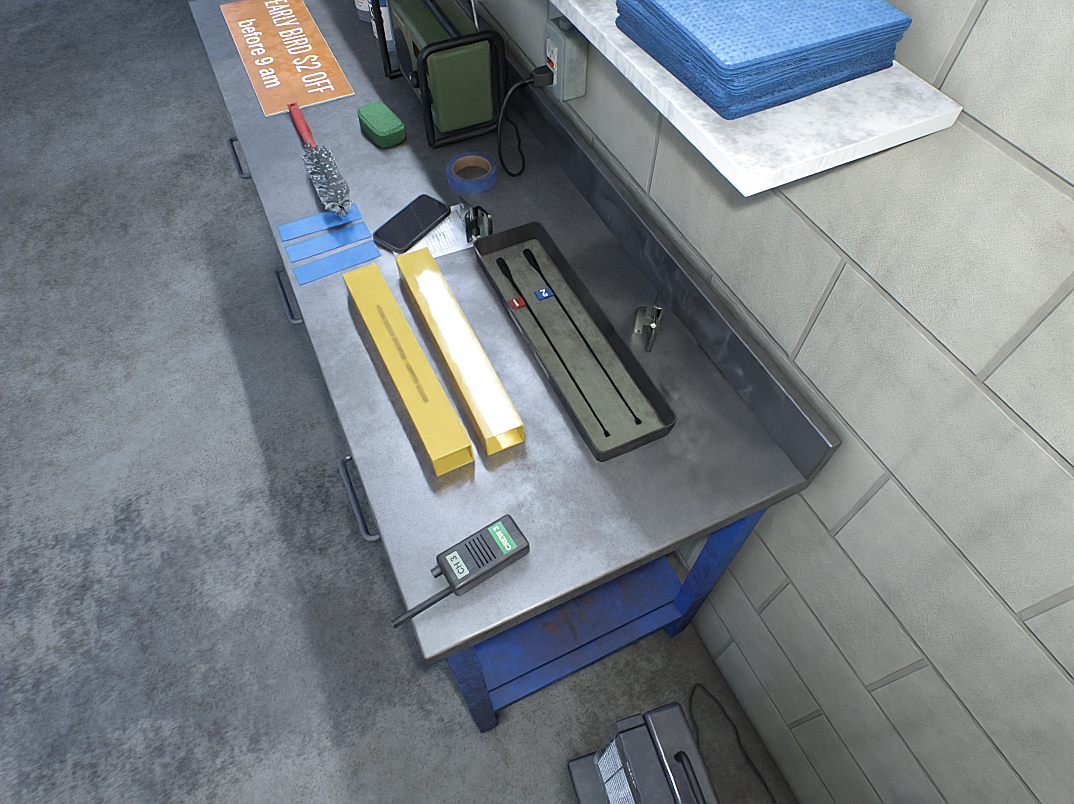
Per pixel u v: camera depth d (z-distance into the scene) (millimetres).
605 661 1691
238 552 1866
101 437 2085
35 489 1985
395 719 1620
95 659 1708
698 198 1021
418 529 937
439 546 923
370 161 1411
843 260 792
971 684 853
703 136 579
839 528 992
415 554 916
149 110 3086
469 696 1217
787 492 977
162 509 1943
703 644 1713
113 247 2571
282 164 1408
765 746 1579
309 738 1599
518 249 1250
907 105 595
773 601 1273
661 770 1064
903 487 836
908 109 592
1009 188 583
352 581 1815
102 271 2498
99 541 1889
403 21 1386
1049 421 627
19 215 2679
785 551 1163
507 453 1005
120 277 2479
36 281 2471
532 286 1196
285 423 2107
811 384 930
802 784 1459
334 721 1619
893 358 775
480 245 1225
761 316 981
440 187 1361
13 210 2697
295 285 1208
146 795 1537
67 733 1612
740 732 1598
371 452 1009
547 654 1511
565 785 1539
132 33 3479
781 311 933
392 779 1549
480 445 1014
